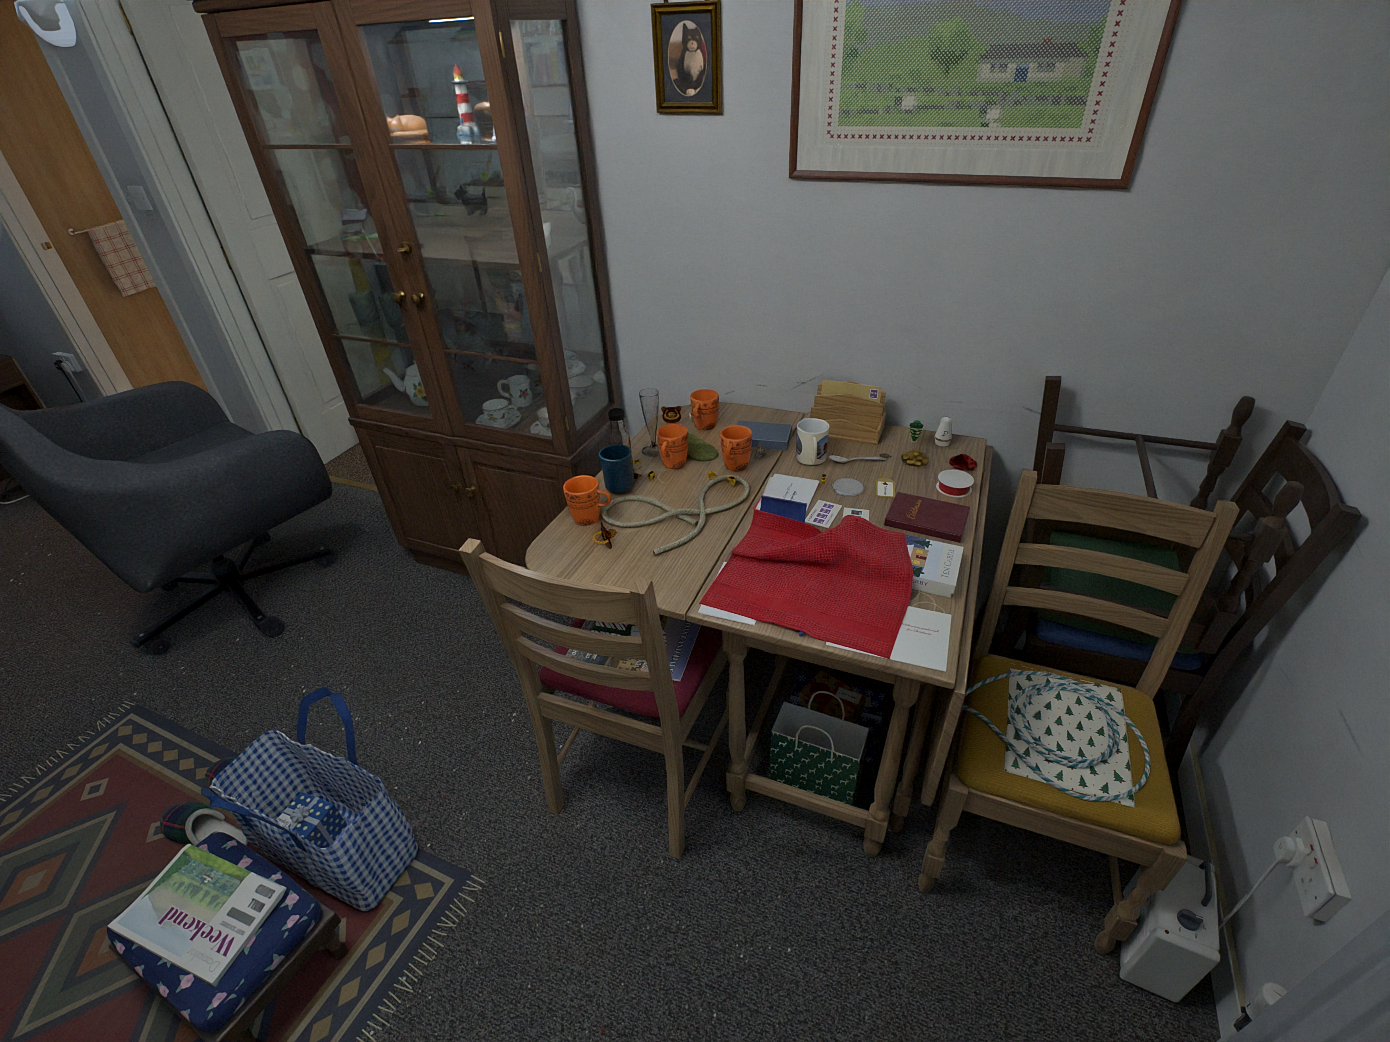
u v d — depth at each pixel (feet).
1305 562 4.276
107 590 8.582
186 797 6.100
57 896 5.395
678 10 5.024
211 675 7.327
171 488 6.149
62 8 7.109
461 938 5.066
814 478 5.527
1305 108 4.088
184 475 6.221
